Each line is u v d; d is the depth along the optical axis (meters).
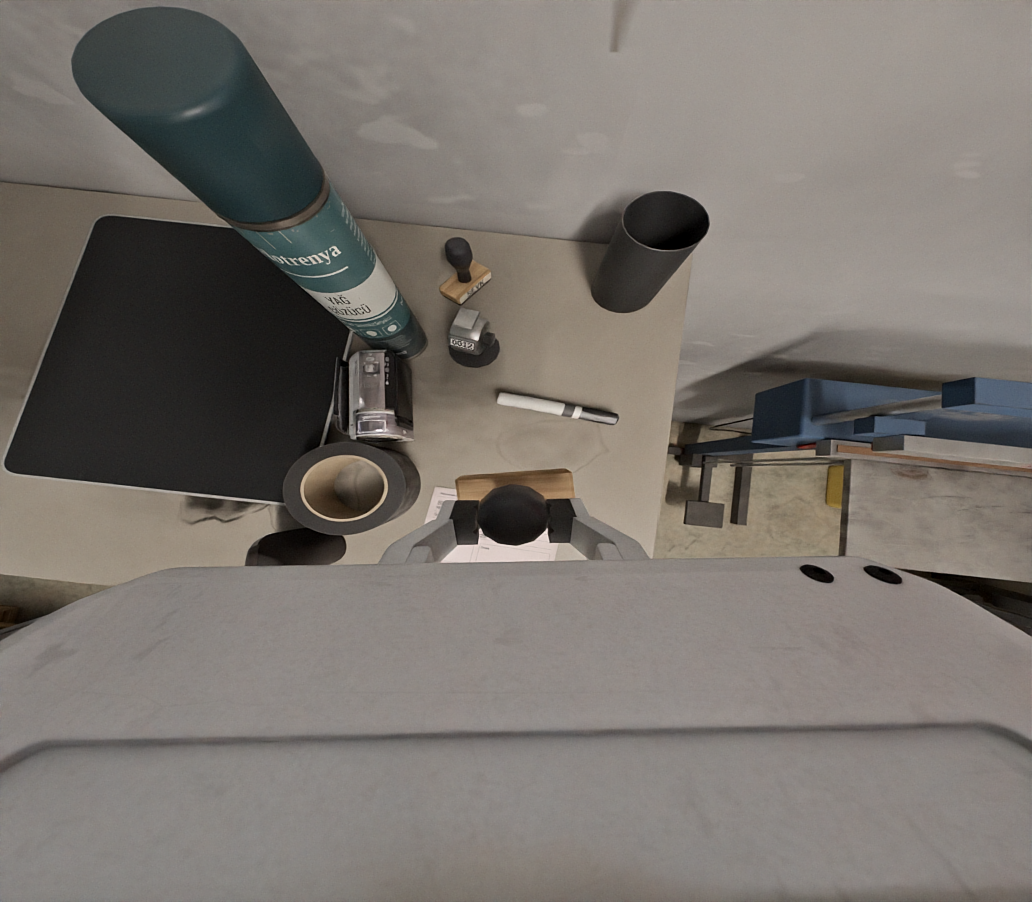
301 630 0.058
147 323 0.338
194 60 0.106
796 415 0.511
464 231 0.358
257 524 0.318
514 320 0.346
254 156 0.123
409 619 0.060
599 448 0.330
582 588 0.067
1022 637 0.055
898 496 0.475
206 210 0.359
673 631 0.057
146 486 0.318
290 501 0.273
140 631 0.058
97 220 0.352
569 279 0.352
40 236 0.354
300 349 0.336
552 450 0.329
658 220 0.282
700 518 1.092
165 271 0.345
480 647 0.054
